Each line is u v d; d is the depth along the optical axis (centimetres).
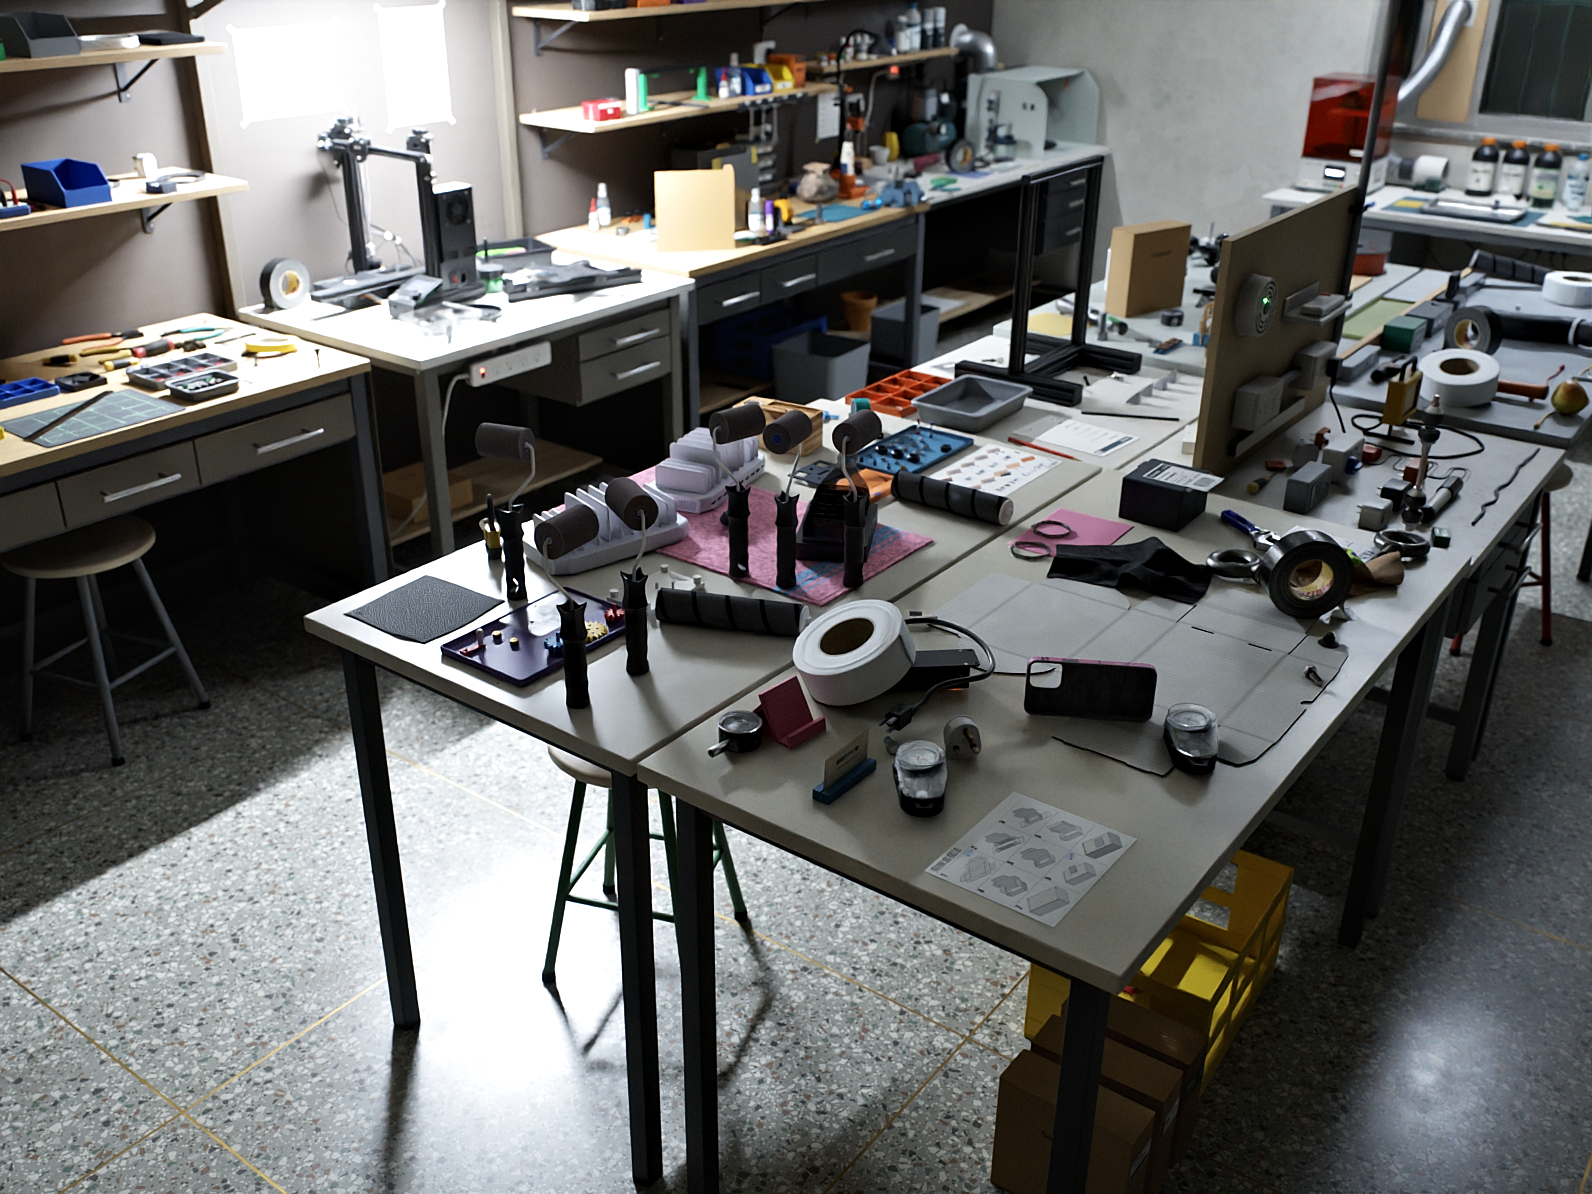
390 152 365.9
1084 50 617.4
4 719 341.8
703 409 494.4
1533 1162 227.2
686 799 178.6
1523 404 311.9
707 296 432.2
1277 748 186.7
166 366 330.1
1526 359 341.6
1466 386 306.2
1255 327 258.8
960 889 159.9
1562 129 525.4
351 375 336.6
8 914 277.8
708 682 200.6
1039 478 270.5
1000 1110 215.8
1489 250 550.5
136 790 315.8
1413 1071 244.4
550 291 391.0
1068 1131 163.7
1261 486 270.4
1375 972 266.6
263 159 377.2
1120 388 325.7
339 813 308.8
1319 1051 248.4
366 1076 241.2
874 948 271.3
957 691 199.0
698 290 428.2
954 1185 222.2
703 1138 207.7
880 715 193.1
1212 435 266.8
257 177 377.2
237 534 394.1
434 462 355.7
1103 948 151.3
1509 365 337.2
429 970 264.7
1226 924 278.5
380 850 234.3
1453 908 283.5
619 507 189.9
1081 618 218.5
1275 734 189.2
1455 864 296.3
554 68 446.7
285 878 288.6
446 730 339.2
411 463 443.8
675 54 486.8
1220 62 585.7
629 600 197.3
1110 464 283.0
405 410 436.4
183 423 305.9
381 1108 235.0
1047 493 263.9
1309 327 295.1
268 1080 240.2
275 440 326.4
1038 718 192.8
